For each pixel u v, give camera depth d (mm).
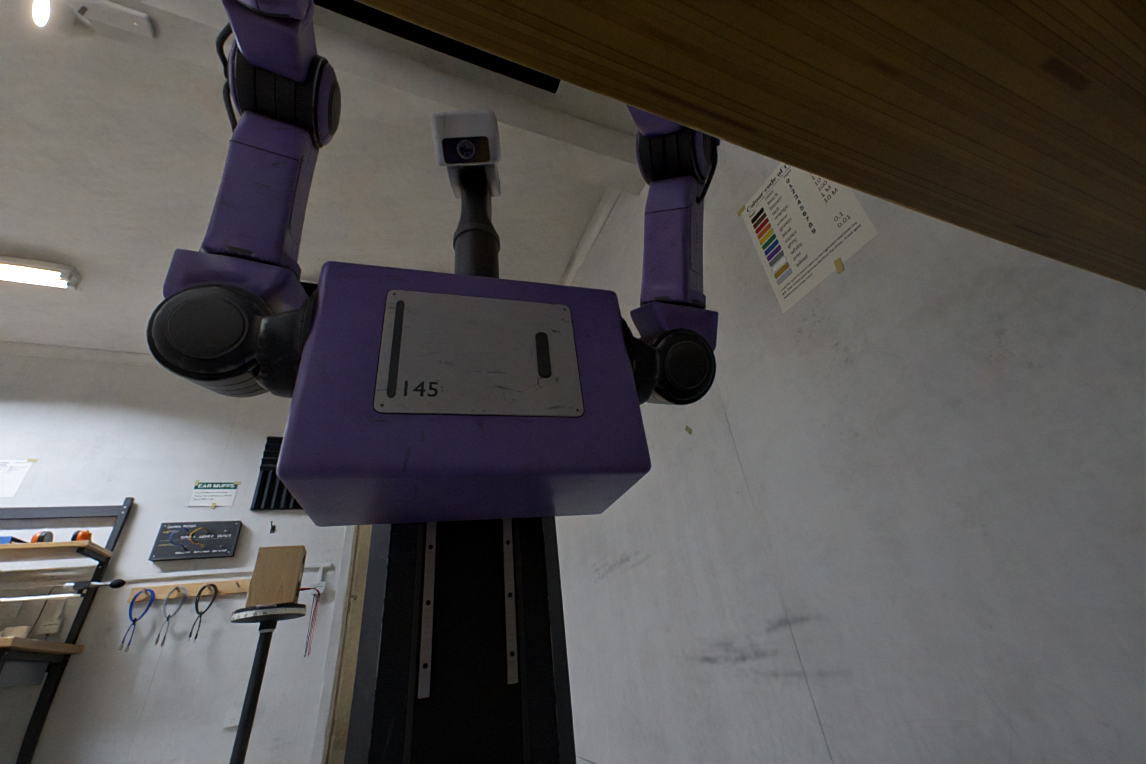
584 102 1972
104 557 2468
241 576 2690
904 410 948
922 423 914
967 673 813
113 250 2348
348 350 438
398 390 430
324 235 2404
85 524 2566
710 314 593
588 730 2086
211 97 1803
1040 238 290
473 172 706
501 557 559
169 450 2873
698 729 1423
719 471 1452
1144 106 218
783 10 165
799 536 1153
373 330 457
